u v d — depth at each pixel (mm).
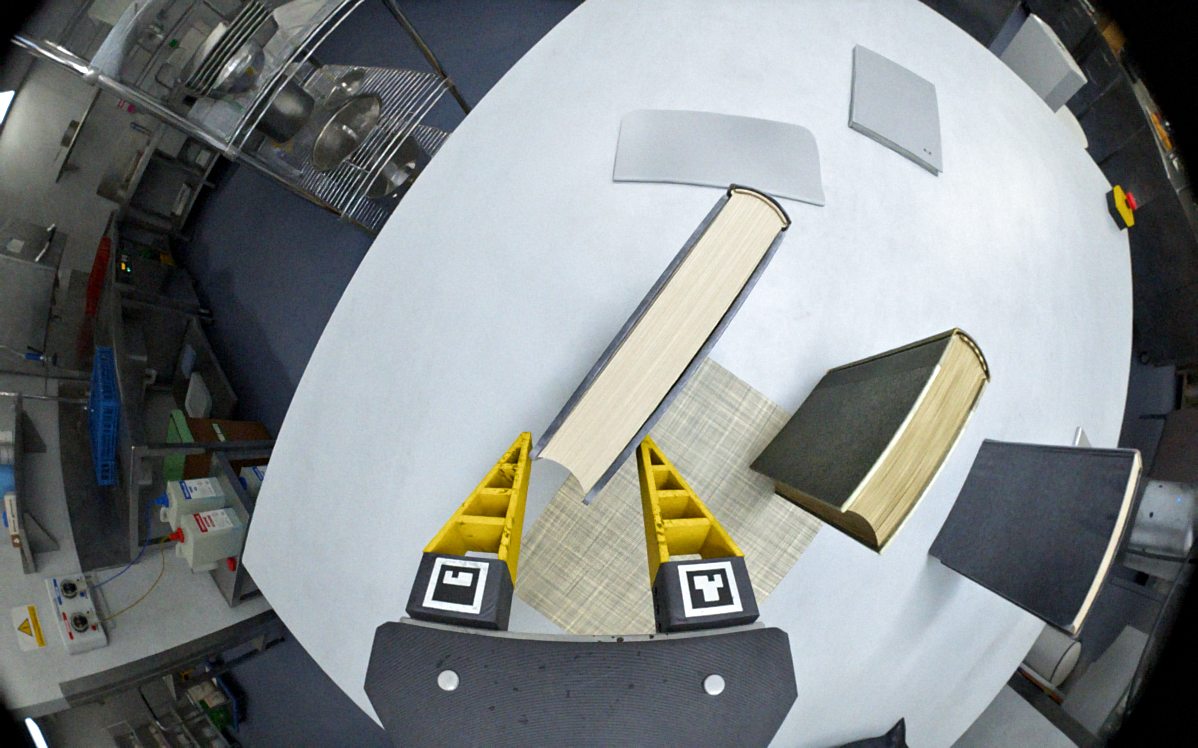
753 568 339
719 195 381
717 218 153
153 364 1609
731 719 61
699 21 402
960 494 278
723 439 360
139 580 782
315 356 499
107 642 427
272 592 504
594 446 158
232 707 1585
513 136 450
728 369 366
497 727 63
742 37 385
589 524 384
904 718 249
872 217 334
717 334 146
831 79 350
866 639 293
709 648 79
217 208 2159
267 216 1874
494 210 444
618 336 156
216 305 1960
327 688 1494
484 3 1639
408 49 1734
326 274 1641
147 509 1081
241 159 530
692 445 367
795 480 232
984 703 196
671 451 371
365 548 452
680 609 95
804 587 324
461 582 103
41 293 609
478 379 428
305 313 1657
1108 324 181
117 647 463
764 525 341
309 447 490
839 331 339
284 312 1708
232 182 2135
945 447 146
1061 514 121
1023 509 172
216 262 2032
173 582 942
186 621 855
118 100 971
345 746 1454
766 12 377
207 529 916
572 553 385
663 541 117
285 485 501
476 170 457
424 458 438
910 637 275
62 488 619
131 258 1393
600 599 373
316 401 491
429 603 96
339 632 458
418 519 434
